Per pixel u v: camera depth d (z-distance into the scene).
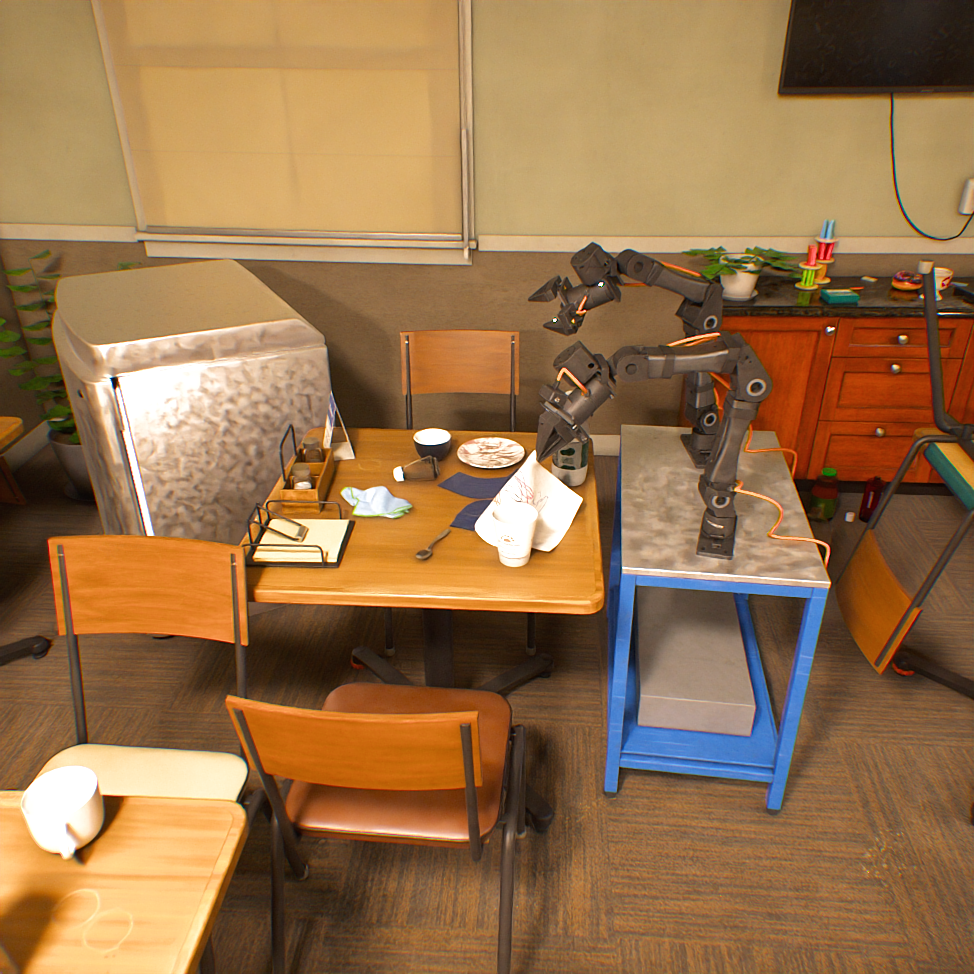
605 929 1.907
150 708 2.500
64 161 3.429
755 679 2.374
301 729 1.286
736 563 1.886
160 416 2.412
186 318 2.468
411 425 2.799
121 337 2.327
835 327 3.153
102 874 1.164
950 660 2.676
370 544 1.854
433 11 3.056
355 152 3.297
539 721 2.443
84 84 3.288
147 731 2.423
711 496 1.886
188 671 2.635
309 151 3.308
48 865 1.177
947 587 3.004
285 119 3.259
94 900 1.131
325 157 3.315
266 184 3.379
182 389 2.408
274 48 3.147
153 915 1.112
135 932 1.092
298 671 2.629
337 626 2.816
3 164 3.451
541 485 1.867
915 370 3.212
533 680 2.588
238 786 1.667
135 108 3.279
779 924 1.919
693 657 2.297
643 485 2.191
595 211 3.378
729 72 3.121
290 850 1.902
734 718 2.169
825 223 3.284
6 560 3.160
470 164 3.311
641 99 3.181
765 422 3.356
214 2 3.091
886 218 3.324
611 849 2.082
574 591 1.704
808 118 3.176
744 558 1.903
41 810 1.213
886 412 3.298
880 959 1.853
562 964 1.840
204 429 2.486
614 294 1.998
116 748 1.747
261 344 2.471
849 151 3.220
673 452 2.352
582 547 1.842
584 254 1.956
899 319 3.125
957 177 3.240
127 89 3.249
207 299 2.624
